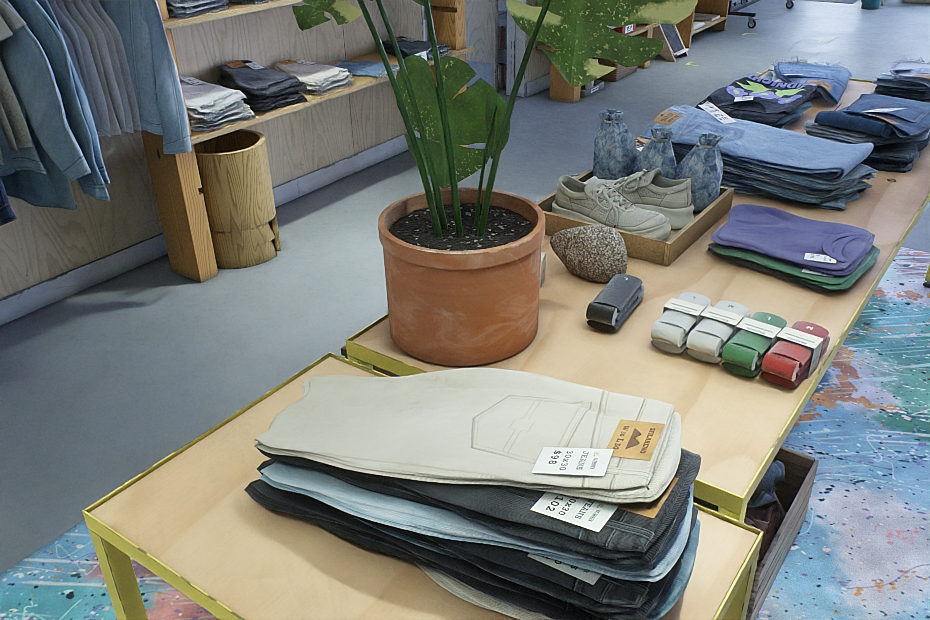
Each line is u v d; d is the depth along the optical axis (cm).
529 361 148.4
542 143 486.3
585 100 563.8
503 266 138.7
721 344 144.7
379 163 461.4
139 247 351.1
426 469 99.4
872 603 191.9
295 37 390.7
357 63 406.4
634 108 544.6
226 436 132.2
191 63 348.6
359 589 104.6
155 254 358.6
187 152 315.9
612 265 170.1
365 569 107.4
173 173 317.5
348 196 419.1
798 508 197.9
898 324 299.1
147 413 261.4
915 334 293.0
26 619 192.6
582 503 92.5
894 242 188.3
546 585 91.6
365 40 429.6
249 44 370.2
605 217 187.9
